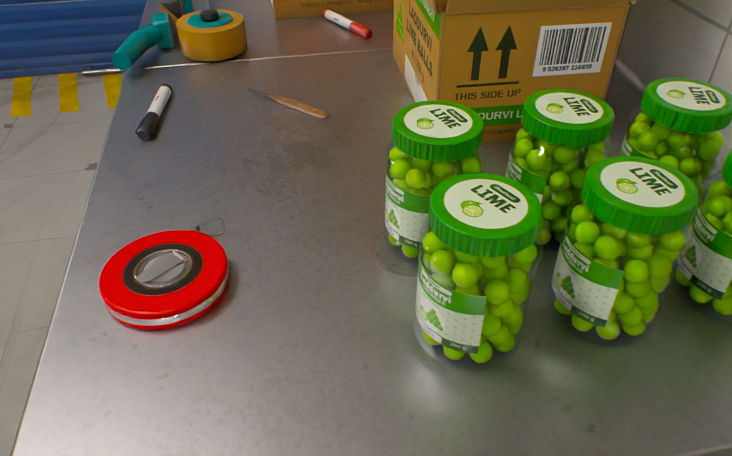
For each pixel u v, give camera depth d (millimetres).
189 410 459
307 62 967
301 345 509
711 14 719
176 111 837
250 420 452
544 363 493
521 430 445
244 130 795
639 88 875
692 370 487
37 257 1863
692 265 526
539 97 565
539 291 558
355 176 709
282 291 559
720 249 495
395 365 492
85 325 527
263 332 520
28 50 2825
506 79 716
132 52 910
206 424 449
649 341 511
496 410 458
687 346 507
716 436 440
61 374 486
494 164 729
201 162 734
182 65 960
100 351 504
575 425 448
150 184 697
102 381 480
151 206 664
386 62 966
